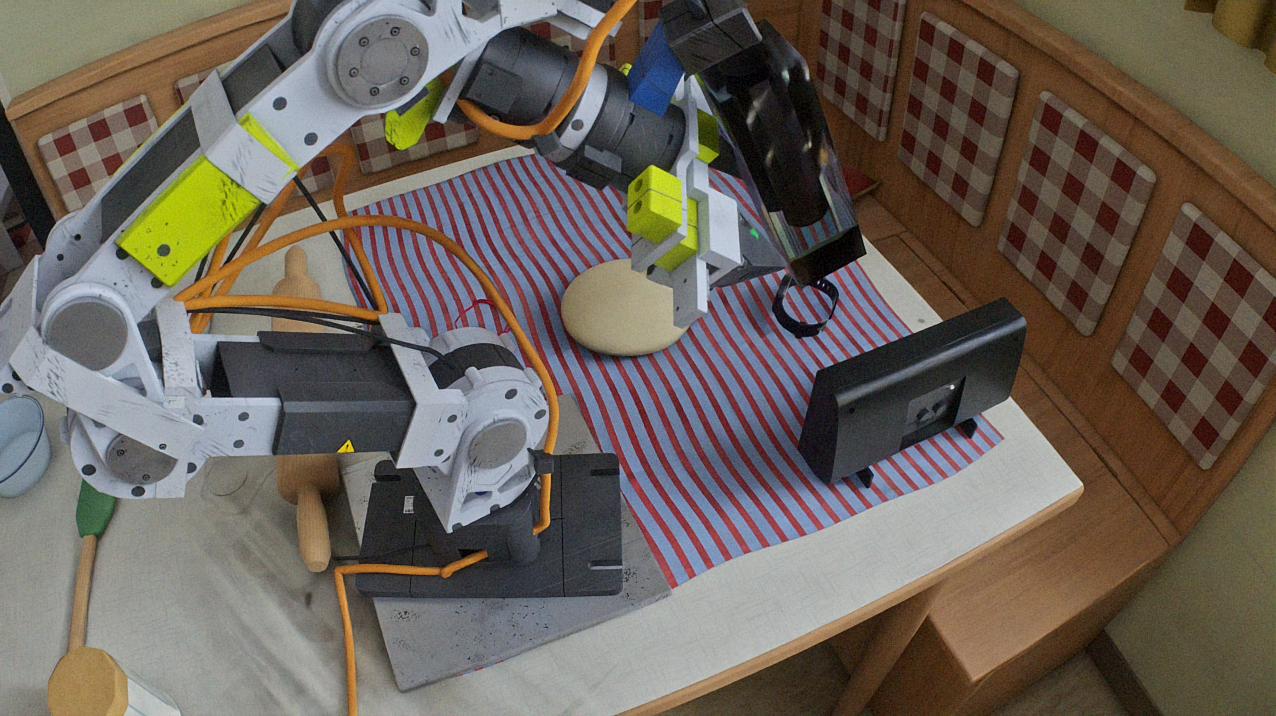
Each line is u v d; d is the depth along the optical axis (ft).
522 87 1.252
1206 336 2.733
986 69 3.509
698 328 2.652
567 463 2.221
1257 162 2.416
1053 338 3.776
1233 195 2.469
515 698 1.824
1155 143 2.773
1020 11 3.288
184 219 1.026
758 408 2.418
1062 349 3.732
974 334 2.068
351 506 2.168
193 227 1.042
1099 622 3.669
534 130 1.269
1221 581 3.093
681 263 1.411
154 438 1.191
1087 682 4.075
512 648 1.881
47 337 0.978
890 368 1.994
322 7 0.992
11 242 6.994
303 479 2.099
